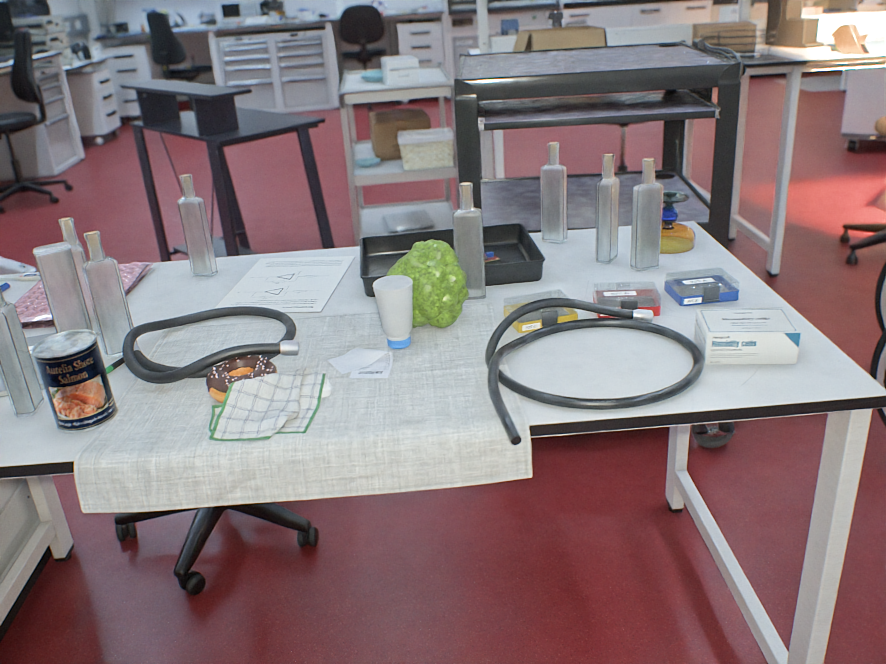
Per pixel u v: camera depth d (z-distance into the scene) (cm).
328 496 105.2
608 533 197.5
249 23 809.9
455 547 196.6
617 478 218.0
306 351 129.0
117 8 863.6
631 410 105.9
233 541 204.2
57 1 817.7
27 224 504.1
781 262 356.6
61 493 228.7
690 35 351.8
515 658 163.8
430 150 339.8
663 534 195.7
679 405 106.2
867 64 305.9
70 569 198.0
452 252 129.8
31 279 170.6
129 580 193.0
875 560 182.0
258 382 112.0
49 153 624.0
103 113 741.7
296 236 440.4
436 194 501.4
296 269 165.0
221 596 186.1
